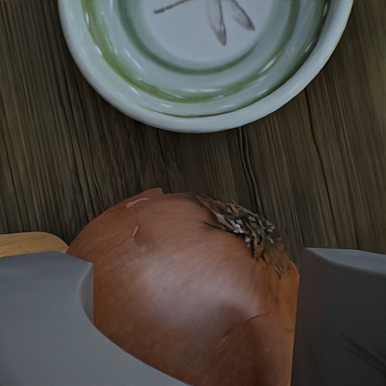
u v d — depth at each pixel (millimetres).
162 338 125
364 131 186
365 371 86
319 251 109
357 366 88
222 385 126
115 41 192
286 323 139
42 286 71
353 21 186
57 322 57
